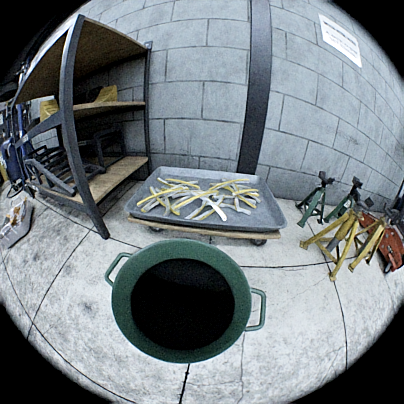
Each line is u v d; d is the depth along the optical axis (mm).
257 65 489
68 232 484
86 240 480
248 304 267
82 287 296
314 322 220
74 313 198
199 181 748
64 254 377
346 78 337
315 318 232
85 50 250
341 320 168
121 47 364
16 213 342
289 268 444
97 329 191
